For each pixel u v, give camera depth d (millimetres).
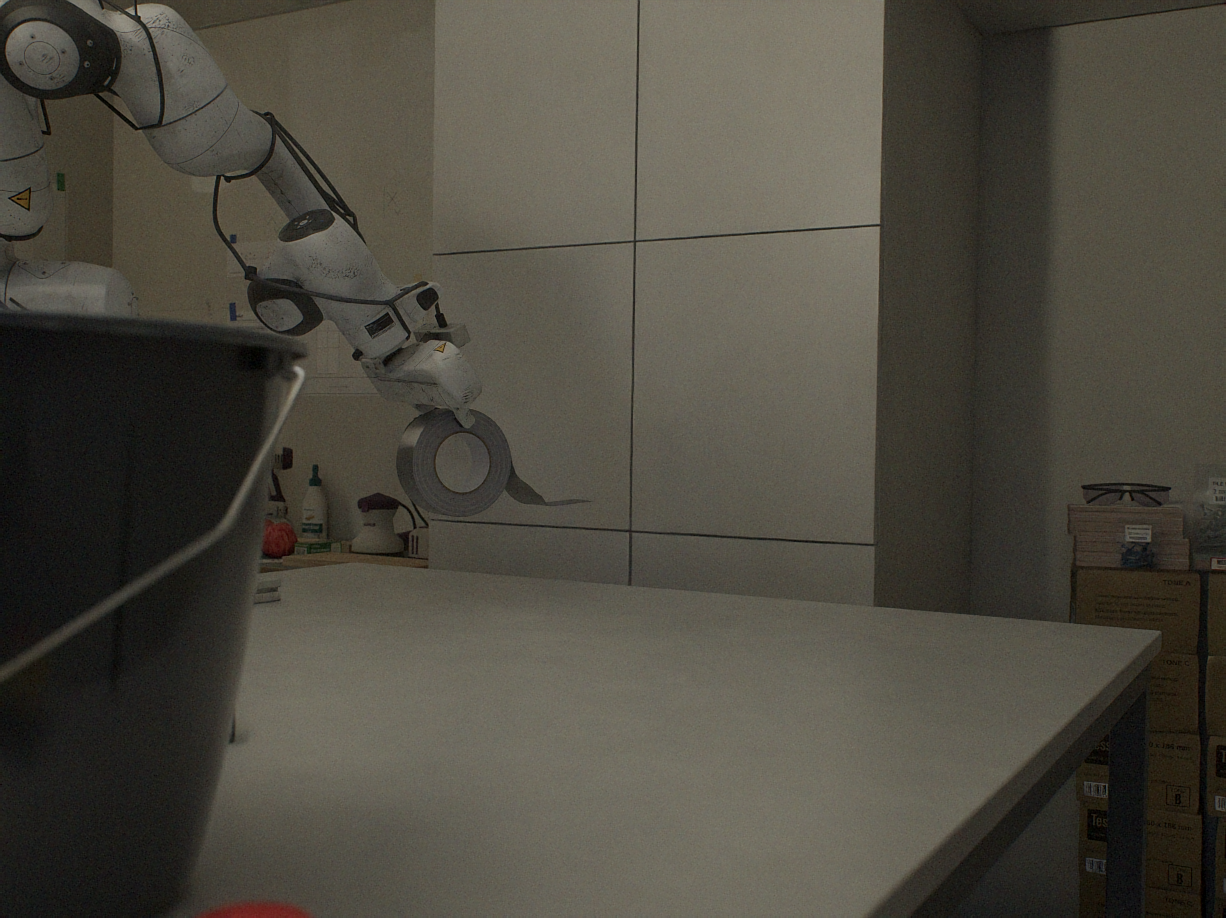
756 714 1052
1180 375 2325
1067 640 1468
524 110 2256
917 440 2153
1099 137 2388
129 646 536
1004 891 2487
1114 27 2373
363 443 3251
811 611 1678
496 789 820
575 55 2204
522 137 2259
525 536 2265
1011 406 2471
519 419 2268
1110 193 2379
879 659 1323
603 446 2186
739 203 2059
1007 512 2477
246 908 401
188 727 576
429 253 3144
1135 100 2357
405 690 1127
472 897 629
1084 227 2402
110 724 536
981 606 2503
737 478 2066
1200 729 2315
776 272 2029
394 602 1701
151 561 539
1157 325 2343
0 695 504
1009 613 2477
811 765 892
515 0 2263
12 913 526
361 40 3240
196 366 545
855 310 1967
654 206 2133
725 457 2076
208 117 1400
